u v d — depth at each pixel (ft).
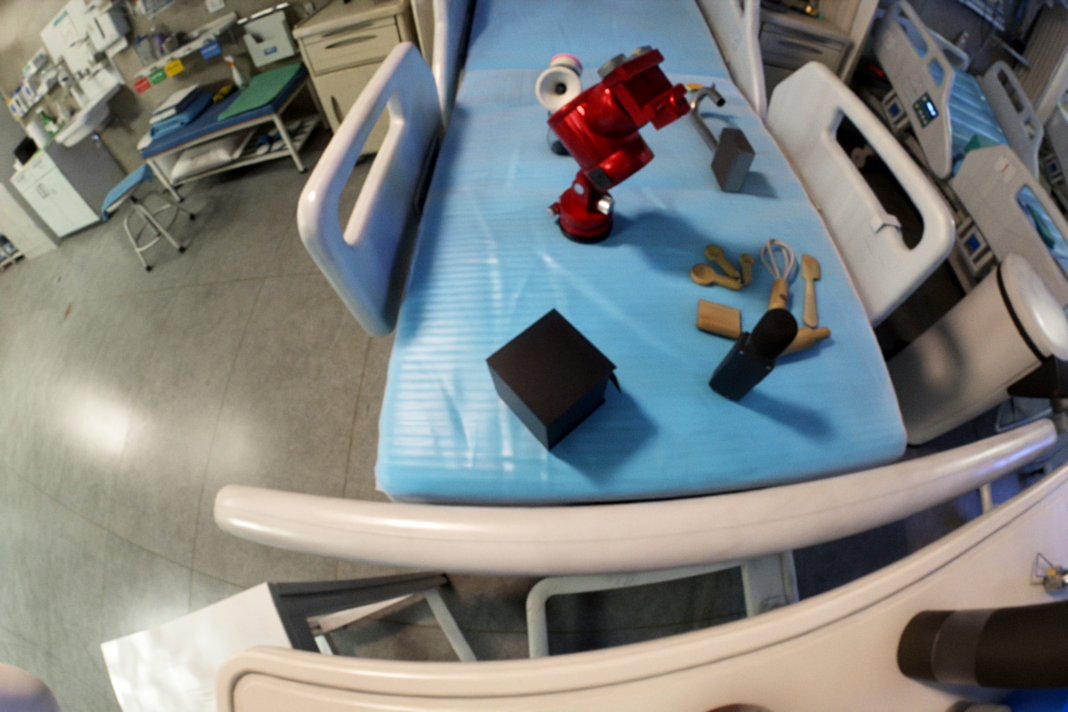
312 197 1.469
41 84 3.310
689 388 1.797
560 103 2.194
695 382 1.811
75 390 3.969
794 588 2.617
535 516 0.718
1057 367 1.519
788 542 0.638
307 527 0.712
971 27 3.536
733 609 2.883
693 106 2.865
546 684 0.550
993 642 0.270
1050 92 2.897
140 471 3.435
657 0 3.822
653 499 1.757
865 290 2.157
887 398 1.717
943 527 2.929
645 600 2.994
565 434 1.698
